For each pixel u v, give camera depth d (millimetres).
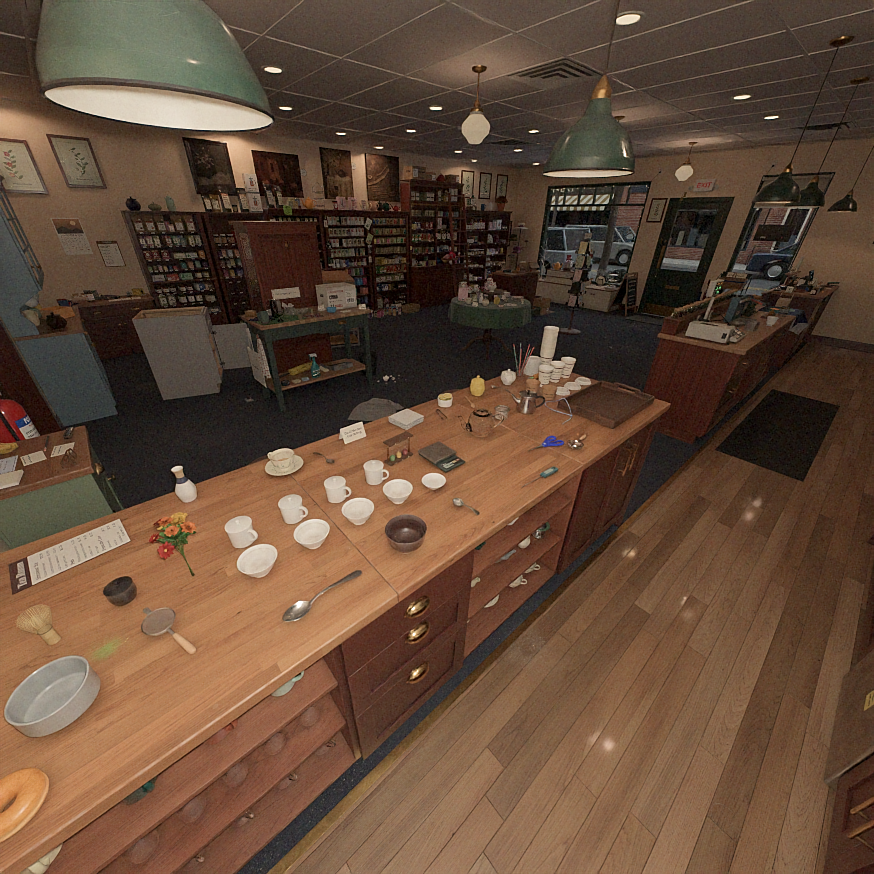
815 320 6280
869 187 5473
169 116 682
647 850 1231
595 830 1269
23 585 999
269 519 1231
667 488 2894
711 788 1367
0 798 615
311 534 1150
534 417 1886
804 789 1369
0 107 4120
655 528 2517
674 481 2973
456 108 4208
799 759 1445
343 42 2645
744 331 3417
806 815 1309
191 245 5465
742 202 6525
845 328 6103
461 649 1513
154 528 1189
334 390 4423
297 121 4881
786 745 1483
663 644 1829
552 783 1373
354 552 1115
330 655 1011
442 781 1374
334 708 1229
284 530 1189
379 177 7091
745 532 2495
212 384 4257
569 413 1930
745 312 3988
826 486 2942
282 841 1237
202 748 929
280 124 5095
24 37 2641
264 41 2647
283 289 3948
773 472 3097
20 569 1044
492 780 1378
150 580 1021
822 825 1288
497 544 1522
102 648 860
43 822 614
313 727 1183
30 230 4602
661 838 1255
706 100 3796
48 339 3290
